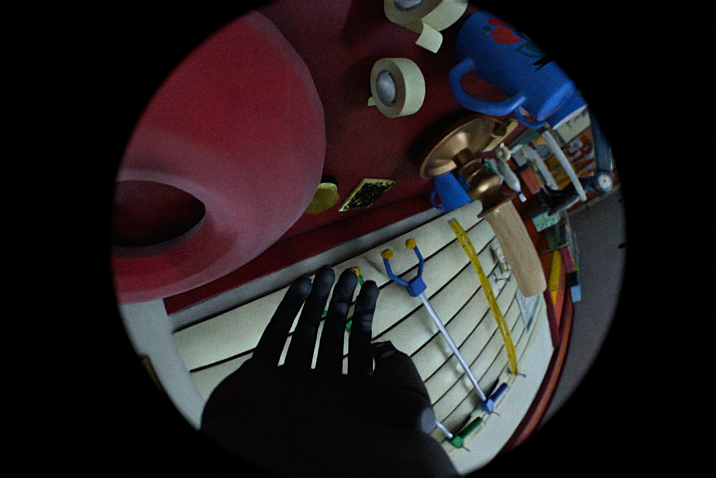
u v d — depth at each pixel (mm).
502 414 362
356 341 152
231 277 300
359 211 450
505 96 189
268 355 96
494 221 253
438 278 469
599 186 223
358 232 443
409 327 387
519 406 398
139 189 63
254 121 57
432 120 213
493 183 236
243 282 307
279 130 71
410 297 418
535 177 708
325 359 126
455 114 214
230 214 109
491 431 315
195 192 75
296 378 76
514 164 1391
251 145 67
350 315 356
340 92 121
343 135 178
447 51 98
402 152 271
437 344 392
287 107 65
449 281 491
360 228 450
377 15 55
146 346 138
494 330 475
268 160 83
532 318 587
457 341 414
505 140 418
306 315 152
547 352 609
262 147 73
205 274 154
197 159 51
